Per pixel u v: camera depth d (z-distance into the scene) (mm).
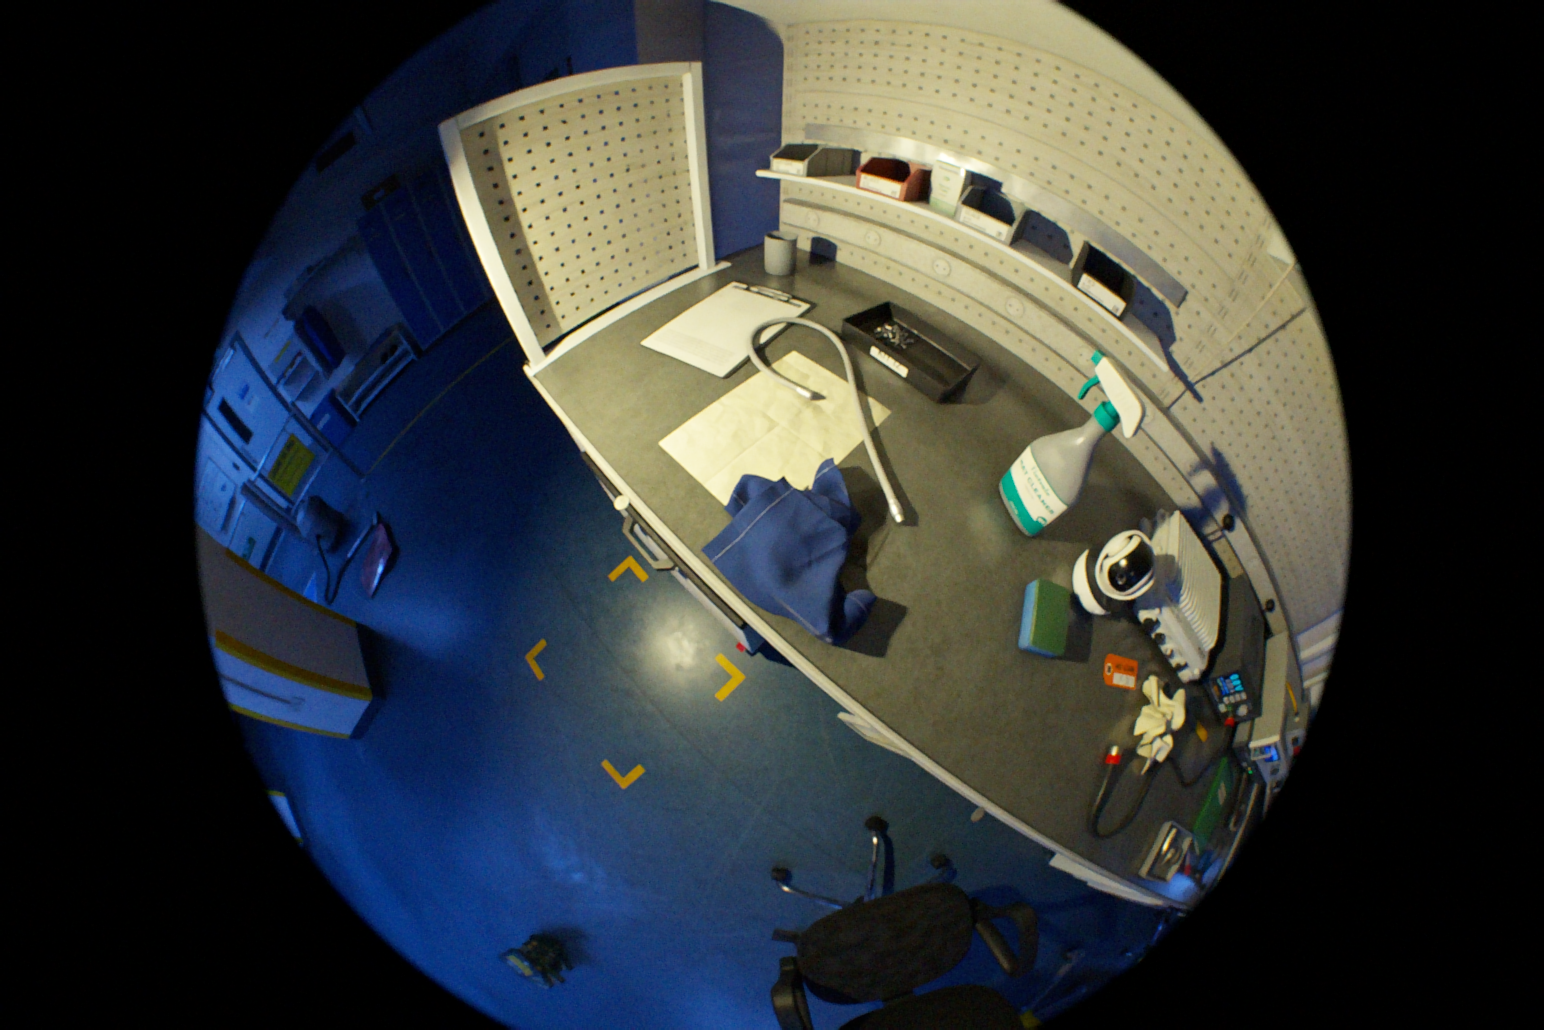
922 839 807
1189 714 251
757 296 706
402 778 683
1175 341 317
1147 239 243
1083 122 163
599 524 1380
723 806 897
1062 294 478
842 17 199
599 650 1139
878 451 505
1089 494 480
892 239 642
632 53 335
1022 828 250
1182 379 343
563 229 466
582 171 395
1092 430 291
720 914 663
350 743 641
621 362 602
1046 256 419
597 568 1289
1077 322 491
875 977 294
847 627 360
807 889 730
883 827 847
